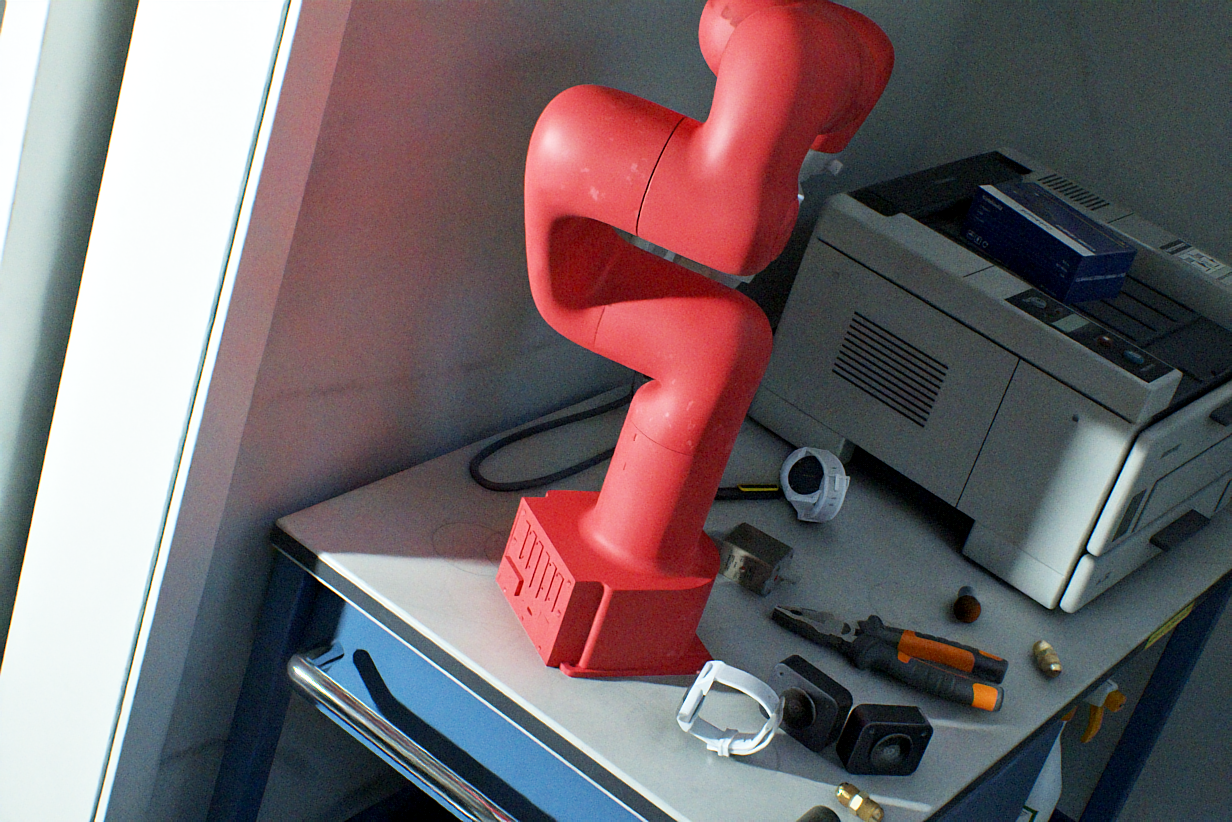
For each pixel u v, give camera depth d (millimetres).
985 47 2323
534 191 1391
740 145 1327
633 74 1798
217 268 1484
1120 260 1975
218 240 1478
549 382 1951
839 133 1565
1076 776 2457
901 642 1737
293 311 1577
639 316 1526
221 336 1504
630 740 1545
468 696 1611
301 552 1640
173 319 1520
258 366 1557
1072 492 1844
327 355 1642
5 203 1513
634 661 1610
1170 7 2200
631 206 1352
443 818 2079
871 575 1851
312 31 1417
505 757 1603
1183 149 2225
